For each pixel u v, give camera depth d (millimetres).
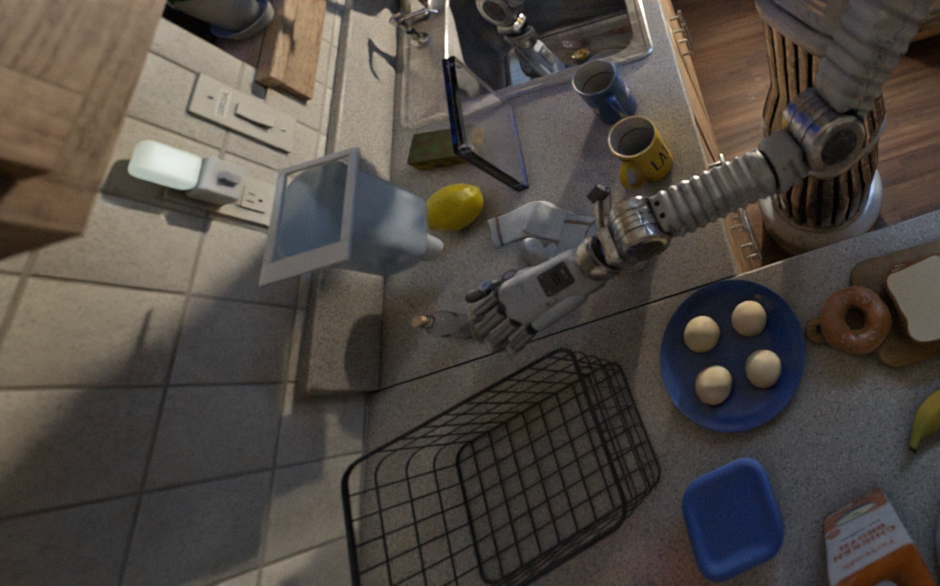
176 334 472
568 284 526
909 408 580
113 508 396
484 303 533
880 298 595
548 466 591
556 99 834
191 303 492
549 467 591
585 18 1142
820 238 1390
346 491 465
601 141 788
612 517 530
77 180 248
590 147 785
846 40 475
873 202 1421
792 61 759
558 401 619
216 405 485
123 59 284
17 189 227
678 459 581
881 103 969
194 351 481
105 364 418
